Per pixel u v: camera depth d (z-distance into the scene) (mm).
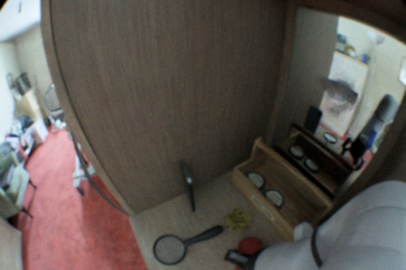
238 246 322
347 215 76
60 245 818
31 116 1854
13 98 1369
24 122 1602
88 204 1206
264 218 389
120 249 935
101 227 1053
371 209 50
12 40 902
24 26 873
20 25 723
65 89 166
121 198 348
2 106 1025
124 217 1155
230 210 403
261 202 379
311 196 388
